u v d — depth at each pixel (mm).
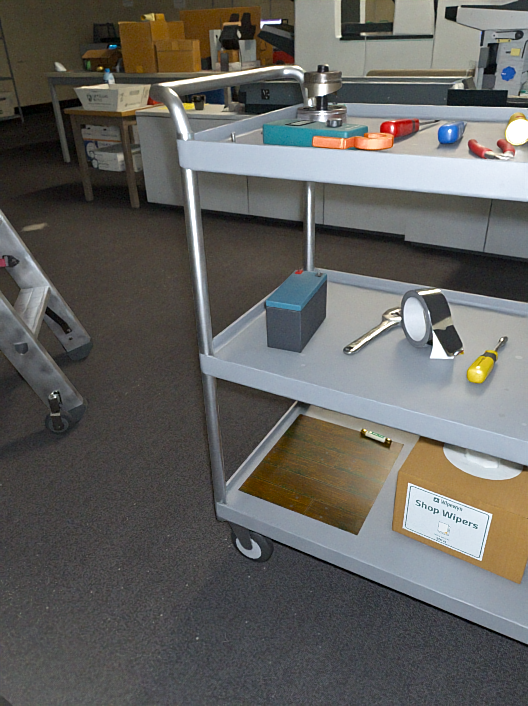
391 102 2627
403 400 859
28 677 1011
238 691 978
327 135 767
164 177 3456
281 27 3936
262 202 3199
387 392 879
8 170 4886
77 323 1929
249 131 951
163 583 1174
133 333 2156
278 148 716
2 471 1495
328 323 1090
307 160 704
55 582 1185
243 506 1152
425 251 2821
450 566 1008
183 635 1072
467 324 1067
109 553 1247
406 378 912
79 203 3849
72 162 5099
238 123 919
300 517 1121
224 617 1102
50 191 4174
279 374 894
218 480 1101
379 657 1022
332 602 1122
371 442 1313
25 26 7961
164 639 1066
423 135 871
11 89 8002
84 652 1049
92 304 2401
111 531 1302
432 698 957
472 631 1059
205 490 1407
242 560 1218
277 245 2972
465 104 2128
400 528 1070
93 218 3523
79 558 1238
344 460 1262
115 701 970
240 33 4078
